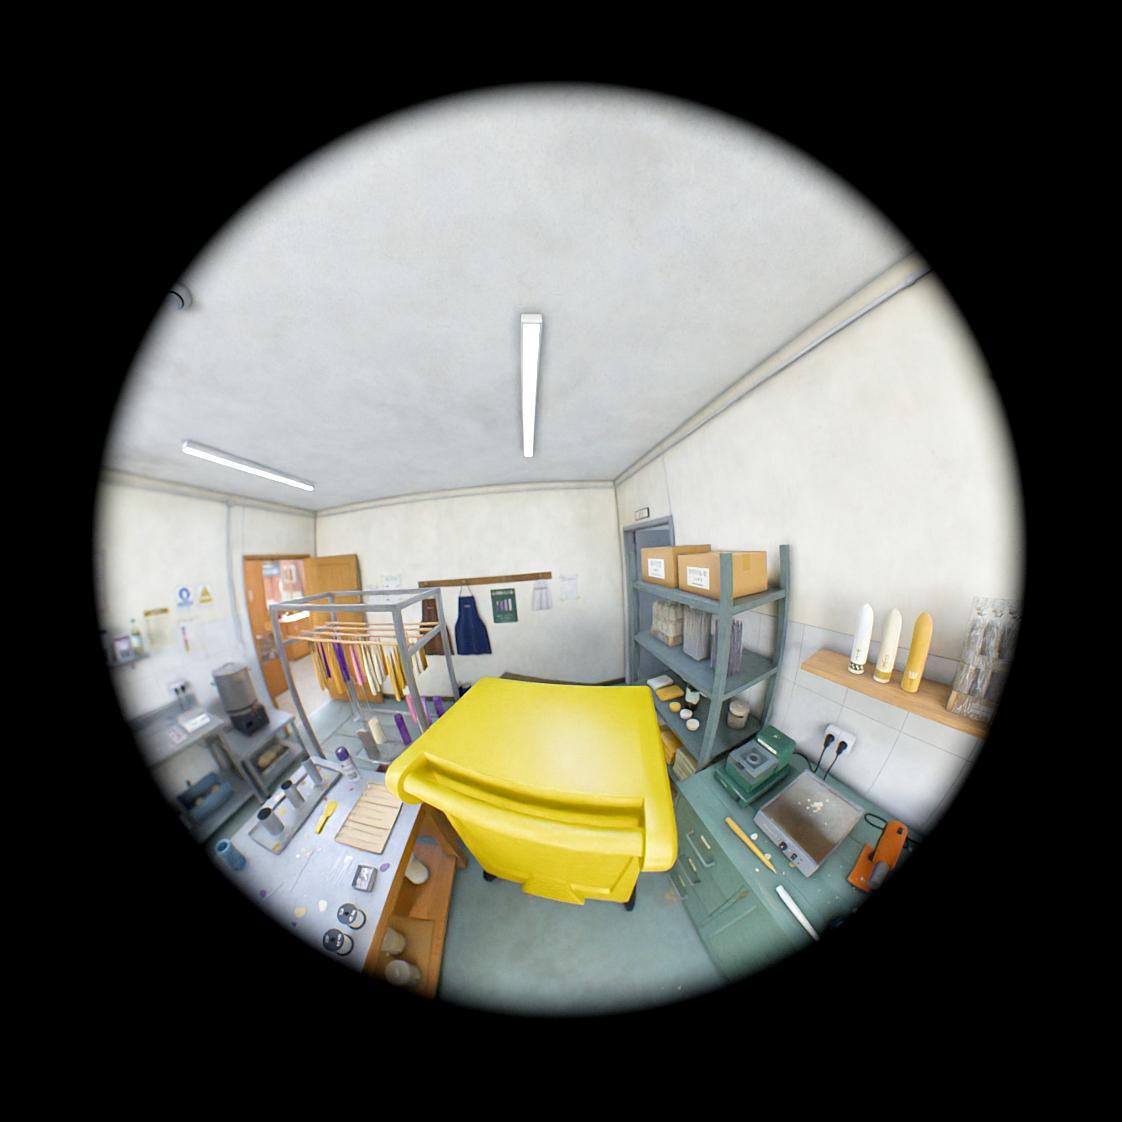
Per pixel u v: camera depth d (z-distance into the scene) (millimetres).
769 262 228
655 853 218
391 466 1590
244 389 342
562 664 2673
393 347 559
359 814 397
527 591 2625
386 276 293
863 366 261
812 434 548
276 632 642
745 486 961
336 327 373
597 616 2737
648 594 2611
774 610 822
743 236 189
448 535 2504
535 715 719
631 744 536
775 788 422
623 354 769
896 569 295
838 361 339
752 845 257
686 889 331
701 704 1062
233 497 981
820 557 593
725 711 942
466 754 519
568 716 704
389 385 747
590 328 634
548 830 308
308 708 1663
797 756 502
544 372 879
